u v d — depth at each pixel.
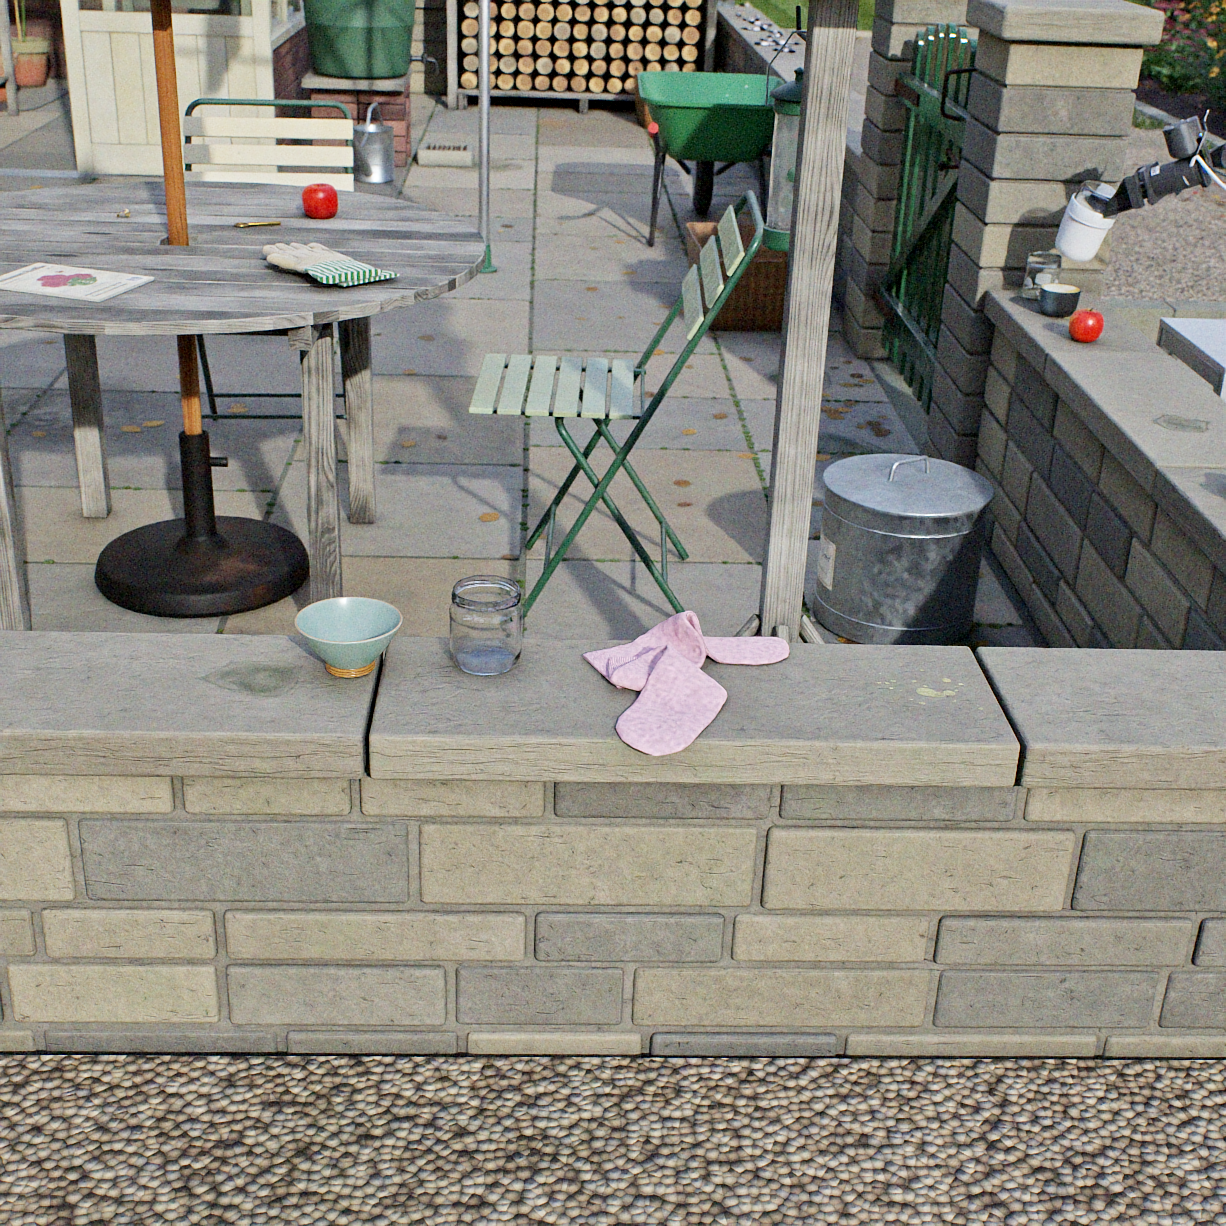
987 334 3.826
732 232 3.175
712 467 4.241
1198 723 1.910
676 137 6.301
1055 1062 2.057
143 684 1.900
